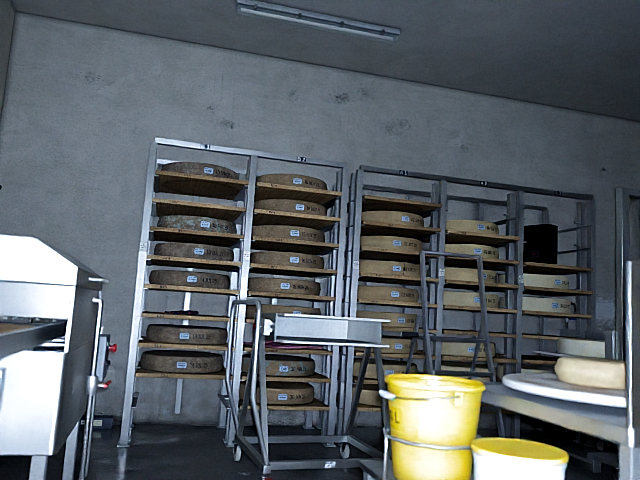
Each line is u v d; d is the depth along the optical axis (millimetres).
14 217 4472
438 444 1612
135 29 4805
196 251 4117
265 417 3142
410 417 1643
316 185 4469
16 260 1729
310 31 4652
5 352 1331
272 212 4255
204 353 4429
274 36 4776
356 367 4506
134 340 3937
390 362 4678
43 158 4572
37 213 4519
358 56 5049
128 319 4615
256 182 4250
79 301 1883
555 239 4993
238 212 4271
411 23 4427
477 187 5585
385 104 5416
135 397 4037
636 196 4019
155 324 4347
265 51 5065
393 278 4458
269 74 5144
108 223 4651
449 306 4556
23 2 4475
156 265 4716
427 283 4697
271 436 3682
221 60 5040
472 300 4679
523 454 1263
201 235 4145
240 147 5004
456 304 4702
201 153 4909
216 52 5036
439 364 4515
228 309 4753
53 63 4667
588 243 5040
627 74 5074
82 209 4610
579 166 5928
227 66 5049
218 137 4962
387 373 4413
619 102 5707
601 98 5636
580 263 5115
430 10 4223
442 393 1613
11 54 4589
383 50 4906
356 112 5329
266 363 4220
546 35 4481
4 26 4383
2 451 1667
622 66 4926
